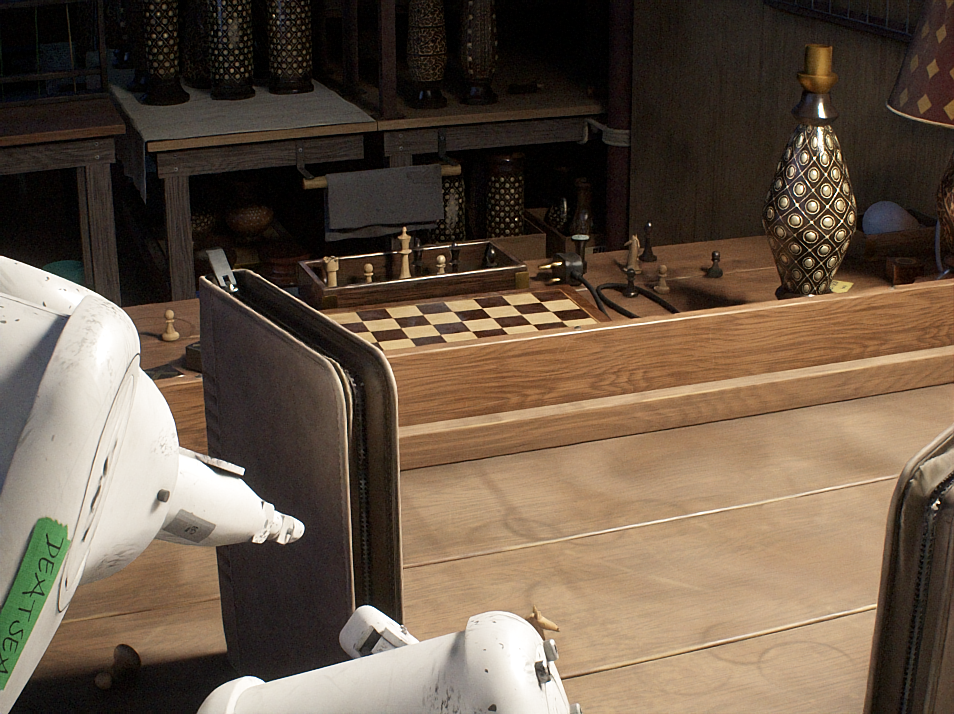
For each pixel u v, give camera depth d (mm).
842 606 958
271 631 819
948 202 1605
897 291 1417
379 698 381
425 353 1263
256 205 3377
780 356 1392
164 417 478
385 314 1585
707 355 1363
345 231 2918
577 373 1321
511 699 369
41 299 387
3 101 2905
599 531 1064
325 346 733
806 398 1271
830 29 2222
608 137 2988
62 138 2678
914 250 1868
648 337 1334
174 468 480
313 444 716
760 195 2496
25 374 321
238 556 840
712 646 919
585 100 3092
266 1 3285
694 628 936
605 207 3354
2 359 321
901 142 2090
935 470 588
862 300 1405
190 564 1015
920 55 1545
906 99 1559
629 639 925
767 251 1887
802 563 1014
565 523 1075
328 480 709
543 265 1755
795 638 922
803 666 891
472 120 2961
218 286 825
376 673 390
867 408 1272
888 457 1176
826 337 1404
